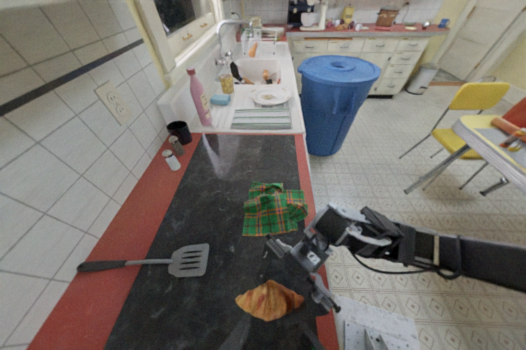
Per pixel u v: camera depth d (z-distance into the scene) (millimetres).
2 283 311
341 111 1458
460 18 2500
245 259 445
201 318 369
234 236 484
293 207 495
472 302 1108
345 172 1843
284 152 712
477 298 1122
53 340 351
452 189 1687
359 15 2520
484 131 1045
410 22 2320
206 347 340
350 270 1233
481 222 1462
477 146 1020
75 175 423
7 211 315
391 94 2803
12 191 321
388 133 2285
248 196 572
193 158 693
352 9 2341
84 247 447
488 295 1131
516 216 1495
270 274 422
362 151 2058
